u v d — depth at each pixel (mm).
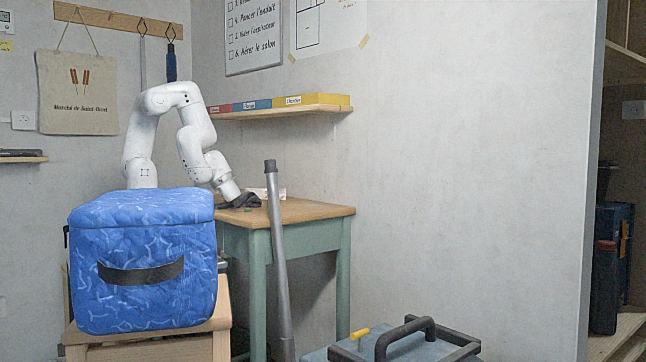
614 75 1859
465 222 1136
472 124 1105
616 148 1993
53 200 1935
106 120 2003
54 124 1871
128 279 613
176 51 2252
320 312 1608
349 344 1024
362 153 1402
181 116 1244
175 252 651
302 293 1685
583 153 917
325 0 1493
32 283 1904
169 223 648
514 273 1044
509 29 1021
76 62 1908
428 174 1215
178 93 1209
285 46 1681
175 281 652
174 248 650
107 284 628
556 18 942
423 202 1232
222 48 2052
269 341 1882
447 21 1143
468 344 911
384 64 1313
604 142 2028
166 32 2163
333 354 886
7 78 1796
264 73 1799
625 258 1930
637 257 1955
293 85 1656
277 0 1688
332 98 1369
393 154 1305
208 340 720
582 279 939
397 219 1307
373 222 1382
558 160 955
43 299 1935
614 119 1993
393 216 1319
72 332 662
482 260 1105
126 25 2068
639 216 1941
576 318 945
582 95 912
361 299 1442
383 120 1328
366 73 1370
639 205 1939
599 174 1861
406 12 1241
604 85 1997
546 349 997
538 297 1004
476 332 1129
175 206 662
